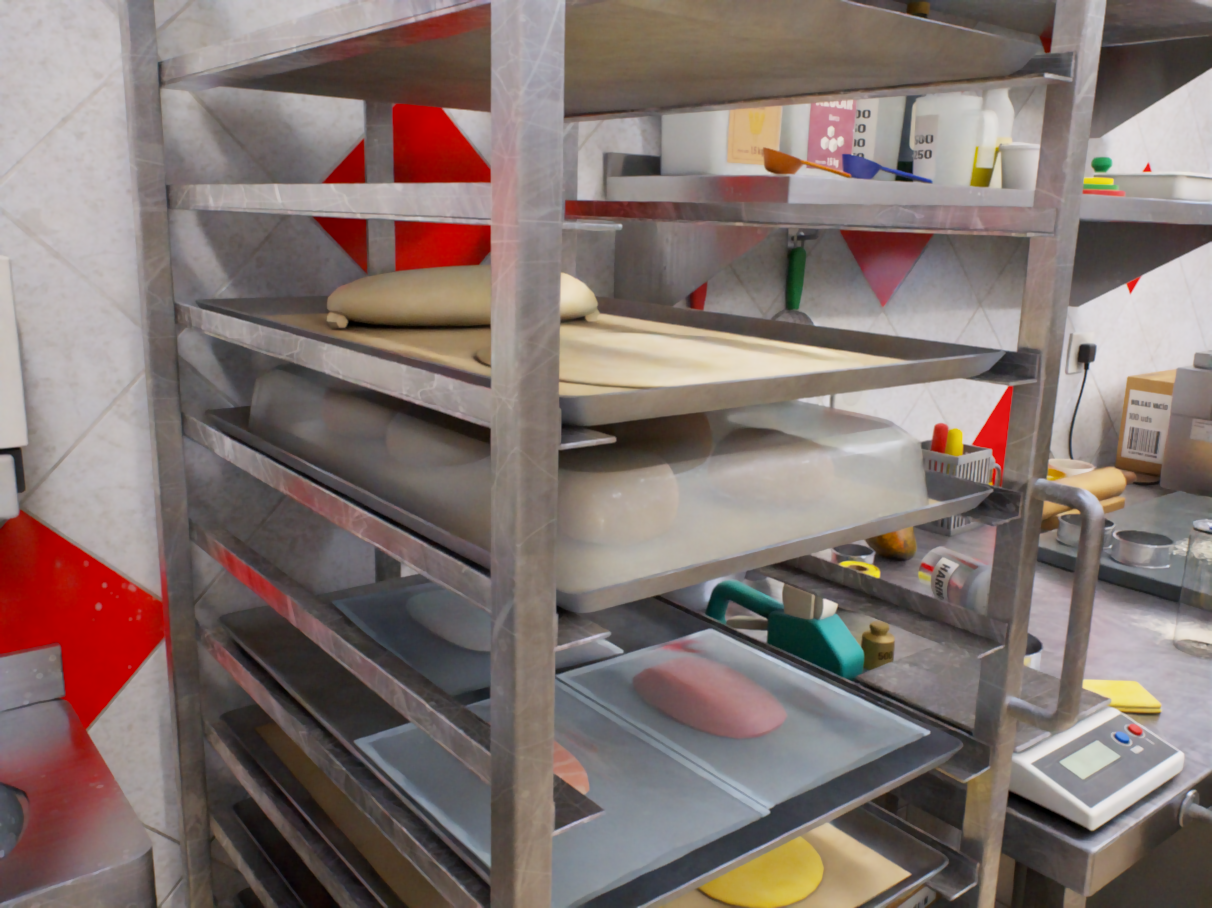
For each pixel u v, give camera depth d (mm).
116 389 1024
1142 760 962
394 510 699
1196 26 1741
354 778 760
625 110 1039
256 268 1087
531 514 497
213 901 1103
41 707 1014
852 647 1120
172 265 1035
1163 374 2244
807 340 899
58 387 992
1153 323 2365
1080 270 2042
